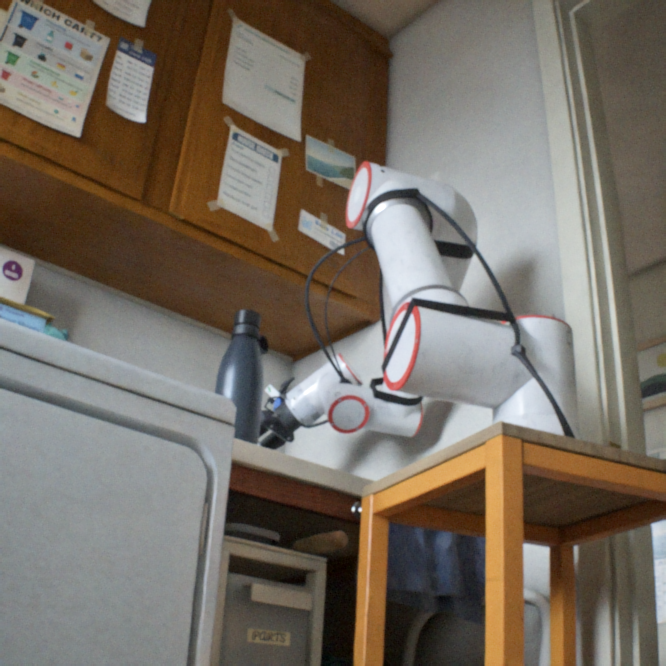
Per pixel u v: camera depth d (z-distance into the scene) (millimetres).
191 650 865
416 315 1022
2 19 1456
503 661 742
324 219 1852
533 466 851
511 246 1627
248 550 1105
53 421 839
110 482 859
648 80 2352
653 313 3209
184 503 909
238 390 1313
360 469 1775
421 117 2037
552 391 1038
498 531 804
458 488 936
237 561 1134
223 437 973
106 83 1574
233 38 1850
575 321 1413
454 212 1384
